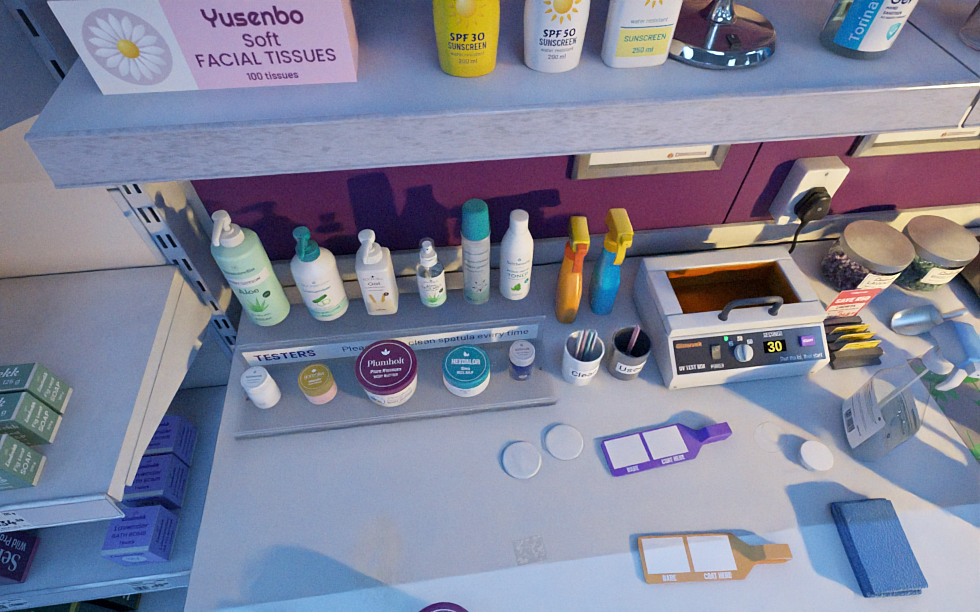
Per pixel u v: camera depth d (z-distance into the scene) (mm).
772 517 717
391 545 687
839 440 787
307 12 430
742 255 879
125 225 733
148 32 426
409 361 770
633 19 466
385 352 778
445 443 772
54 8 405
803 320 810
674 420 801
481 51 469
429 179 818
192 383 1056
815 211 895
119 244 757
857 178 938
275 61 457
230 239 690
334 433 778
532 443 775
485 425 790
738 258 875
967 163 945
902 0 474
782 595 660
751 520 714
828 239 1090
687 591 661
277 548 682
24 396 591
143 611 1105
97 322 731
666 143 499
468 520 708
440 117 452
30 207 690
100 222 723
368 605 645
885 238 917
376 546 685
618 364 810
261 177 776
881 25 492
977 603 659
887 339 899
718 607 651
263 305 777
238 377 832
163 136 434
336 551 681
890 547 674
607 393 827
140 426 665
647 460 758
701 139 501
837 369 861
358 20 539
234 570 666
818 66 512
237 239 697
